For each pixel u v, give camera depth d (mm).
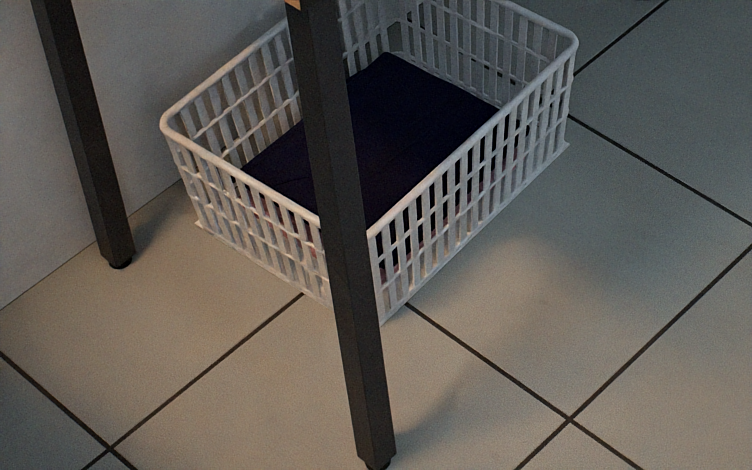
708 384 2346
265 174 2558
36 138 2400
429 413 2332
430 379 2371
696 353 2382
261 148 2638
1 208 2407
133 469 2292
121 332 2451
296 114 2675
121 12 2417
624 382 2354
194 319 2461
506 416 2323
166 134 2437
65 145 2446
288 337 2432
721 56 2788
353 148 1926
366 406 2173
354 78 2691
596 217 2562
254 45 2552
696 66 2775
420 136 2596
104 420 2347
